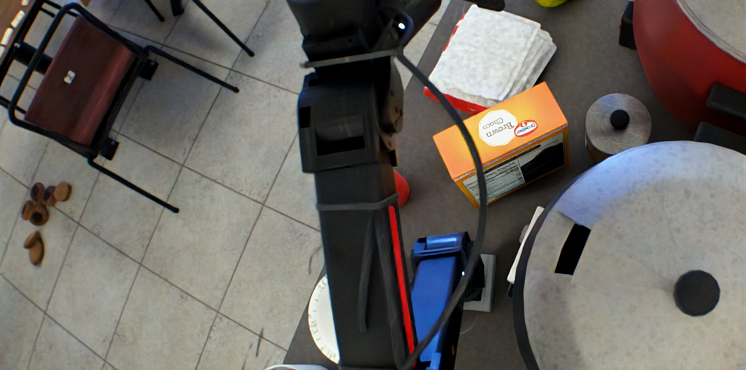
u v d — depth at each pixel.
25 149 2.072
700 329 0.496
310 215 1.854
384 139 0.418
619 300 0.511
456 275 0.644
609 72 0.885
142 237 1.908
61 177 2.013
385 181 0.422
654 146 0.555
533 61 0.876
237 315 1.807
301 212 1.859
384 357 0.403
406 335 0.416
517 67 0.868
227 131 1.957
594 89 0.882
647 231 0.522
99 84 1.535
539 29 0.883
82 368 1.826
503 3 0.502
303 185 1.879
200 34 2.068
